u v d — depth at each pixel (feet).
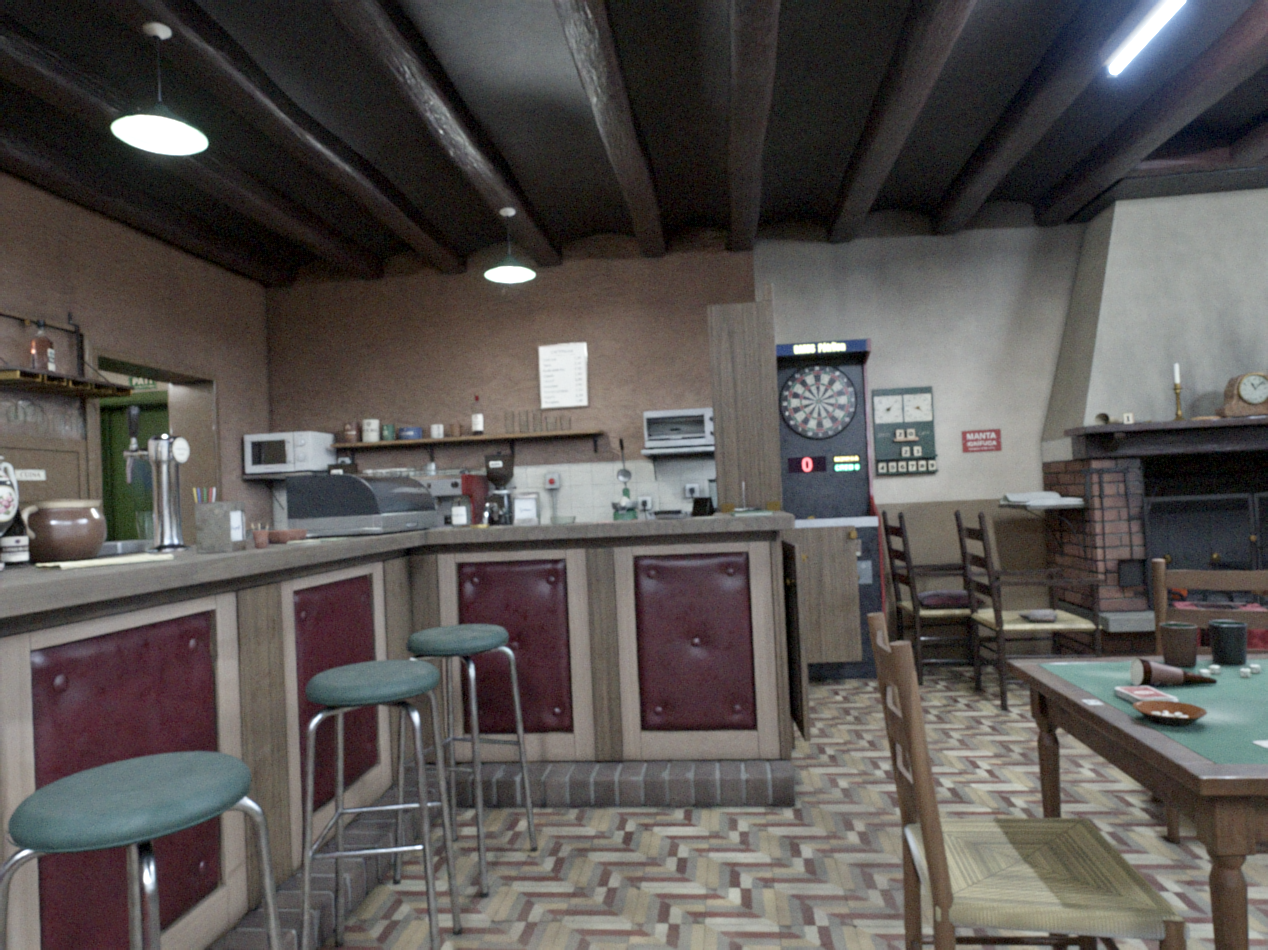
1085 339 15.414
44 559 6.530
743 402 11.981
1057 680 5.612
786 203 16.314
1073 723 5.501
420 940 7.093
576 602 10.609
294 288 18.543
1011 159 13.041
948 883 4.488
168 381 16.374
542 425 17.841
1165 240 15.072
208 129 11.878
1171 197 15.189
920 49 9.602
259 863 4.467
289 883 7.506
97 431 13.383
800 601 10.512
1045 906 4.399
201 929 6.396
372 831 8.635
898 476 16.952
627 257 17.662
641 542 10.531
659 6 9.543
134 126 8.482
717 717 10.372
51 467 12.431
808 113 12.453
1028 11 9.986
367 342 18.327
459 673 10.782
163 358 15.127
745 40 9.216
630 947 6.828
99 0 7.985
